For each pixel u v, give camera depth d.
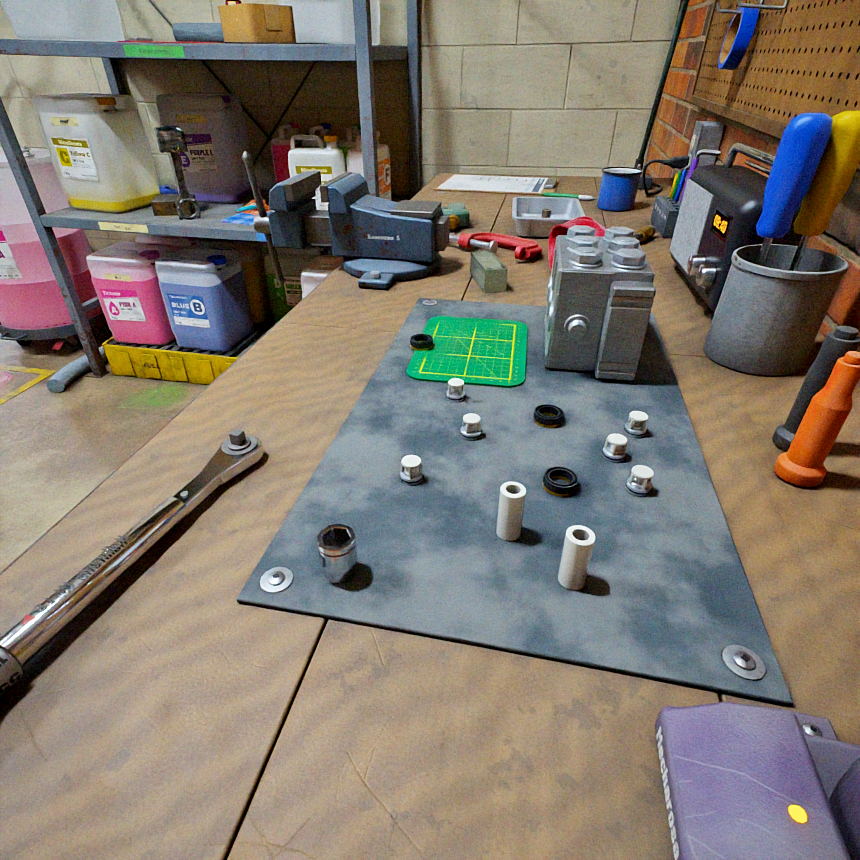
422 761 0.282
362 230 0.885
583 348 0.601
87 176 2.099
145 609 0.360
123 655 0.333
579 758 0.283
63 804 0.269
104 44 1.753
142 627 0.349
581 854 0.250
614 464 0.478
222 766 0.281
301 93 2.343
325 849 0.252
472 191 1.472
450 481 0.460
